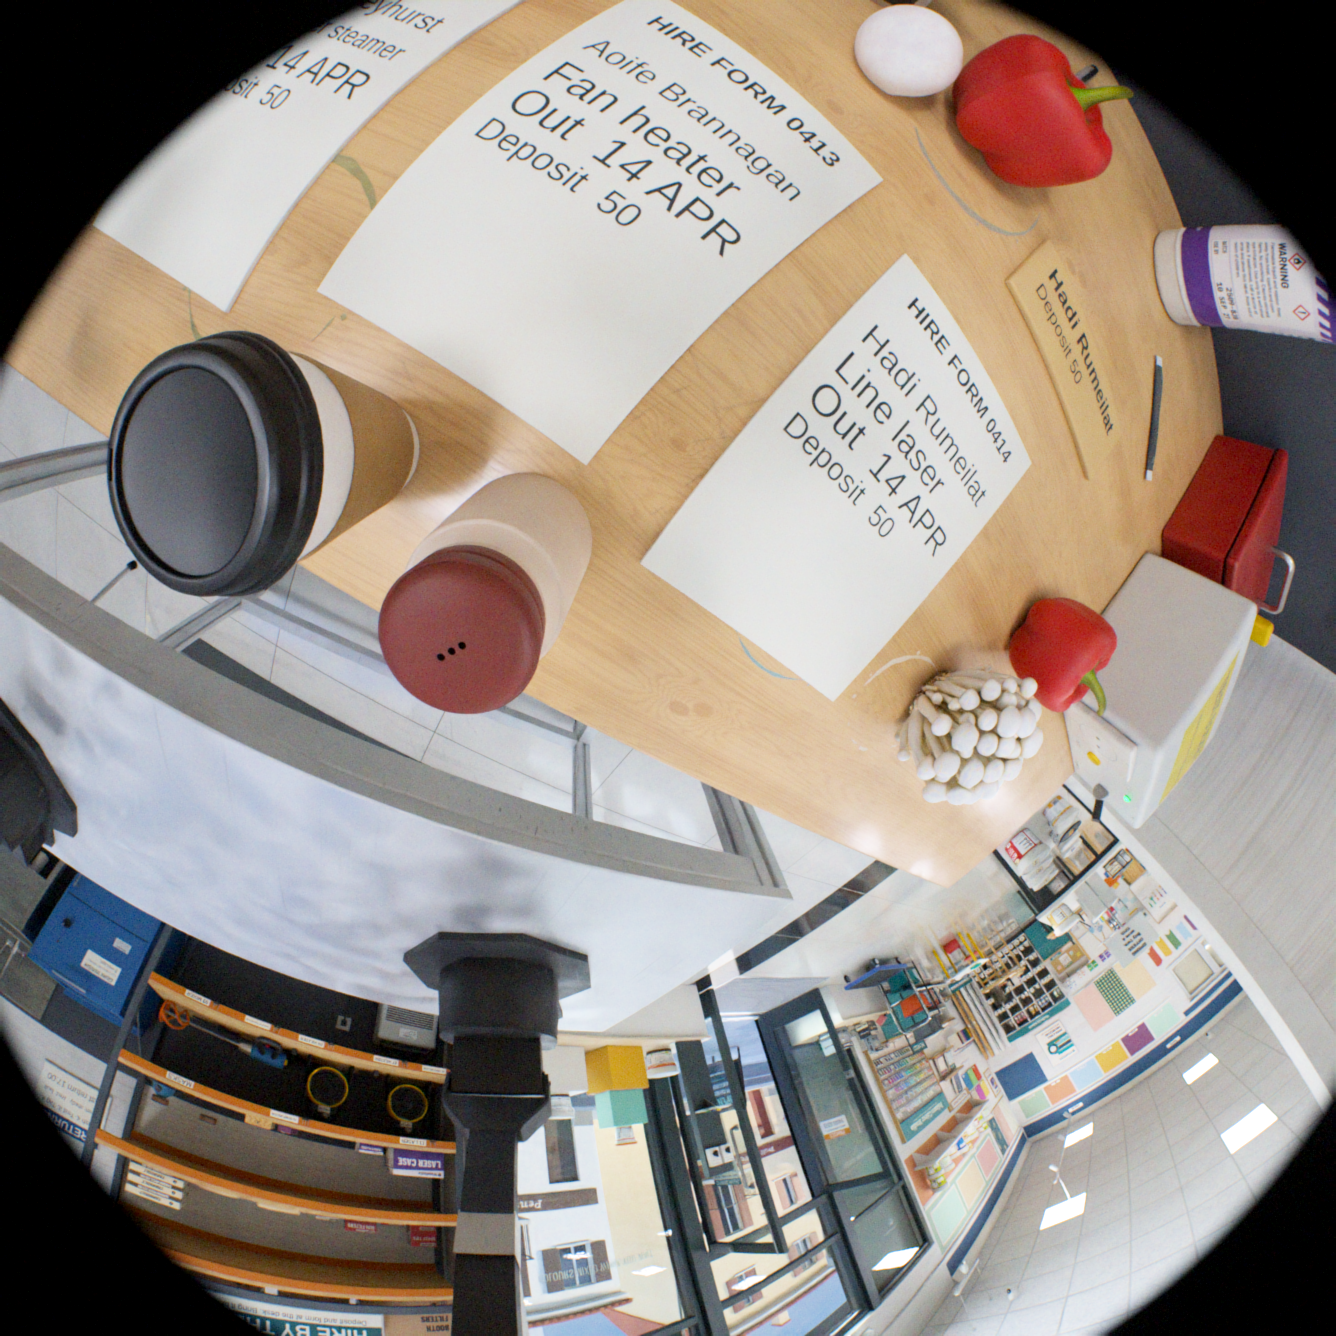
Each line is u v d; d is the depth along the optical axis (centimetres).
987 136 5.9
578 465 15.8
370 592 16.3
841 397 15.7
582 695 21.9
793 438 16.5
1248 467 15.5
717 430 16.0
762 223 10.7
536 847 28.5
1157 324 12.9
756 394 15.4
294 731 21.9
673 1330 81.9
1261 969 15.5
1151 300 11.7
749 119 7.4
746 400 15.5
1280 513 15.4
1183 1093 178.4
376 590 16.3
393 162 6.0
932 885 284.9
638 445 15.8
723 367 14.5
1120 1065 352.8
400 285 9.4
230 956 130.8
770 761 27.7
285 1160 73.9
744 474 17.1
